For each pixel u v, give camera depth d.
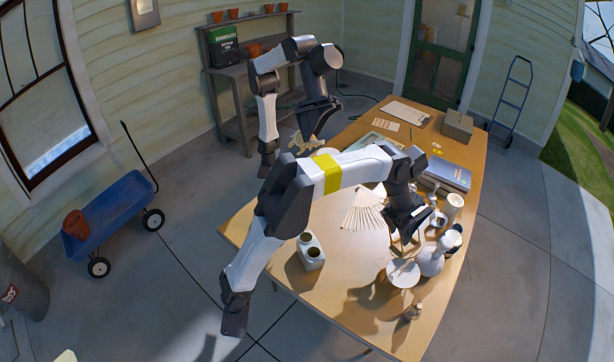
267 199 0.423
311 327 1.181
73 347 0.823
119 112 1.529
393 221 0.566
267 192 0.422
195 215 1.782
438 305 0.576
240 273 0.472
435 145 1.170
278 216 0.392
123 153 1.697
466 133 1.147
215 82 2.167
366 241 0.763
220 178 2.098
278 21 2.378
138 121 1.702
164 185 2.035
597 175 1.977
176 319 1.167
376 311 0.586
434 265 0.604
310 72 0.566
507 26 1.792
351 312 0.590
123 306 1.166
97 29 1.067
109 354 0.890
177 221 1.732
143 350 0.976
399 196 0.540
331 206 0.879
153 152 1.944
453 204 0.738
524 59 1.753
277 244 0.448
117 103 1.480
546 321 0.899
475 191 0.913
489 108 2.552
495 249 1.448
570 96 5.395
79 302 1.098
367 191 0.932
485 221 1.656
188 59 1.819
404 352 0.488
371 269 0.687
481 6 1.884
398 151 0.469
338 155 0.437
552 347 0.724
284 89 2.973
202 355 1.022
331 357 1.046
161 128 1.922
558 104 1.761
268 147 0.942
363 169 0.431
